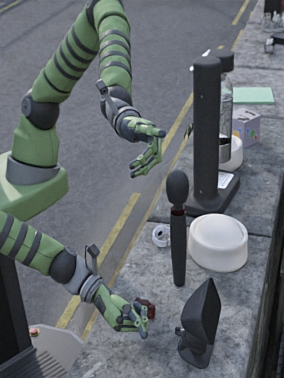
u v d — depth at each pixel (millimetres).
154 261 1650
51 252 1262
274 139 2275
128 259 1663
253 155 2167
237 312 1471
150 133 1102
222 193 1878
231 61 1715
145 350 1371
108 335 1414
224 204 1844
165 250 1692
